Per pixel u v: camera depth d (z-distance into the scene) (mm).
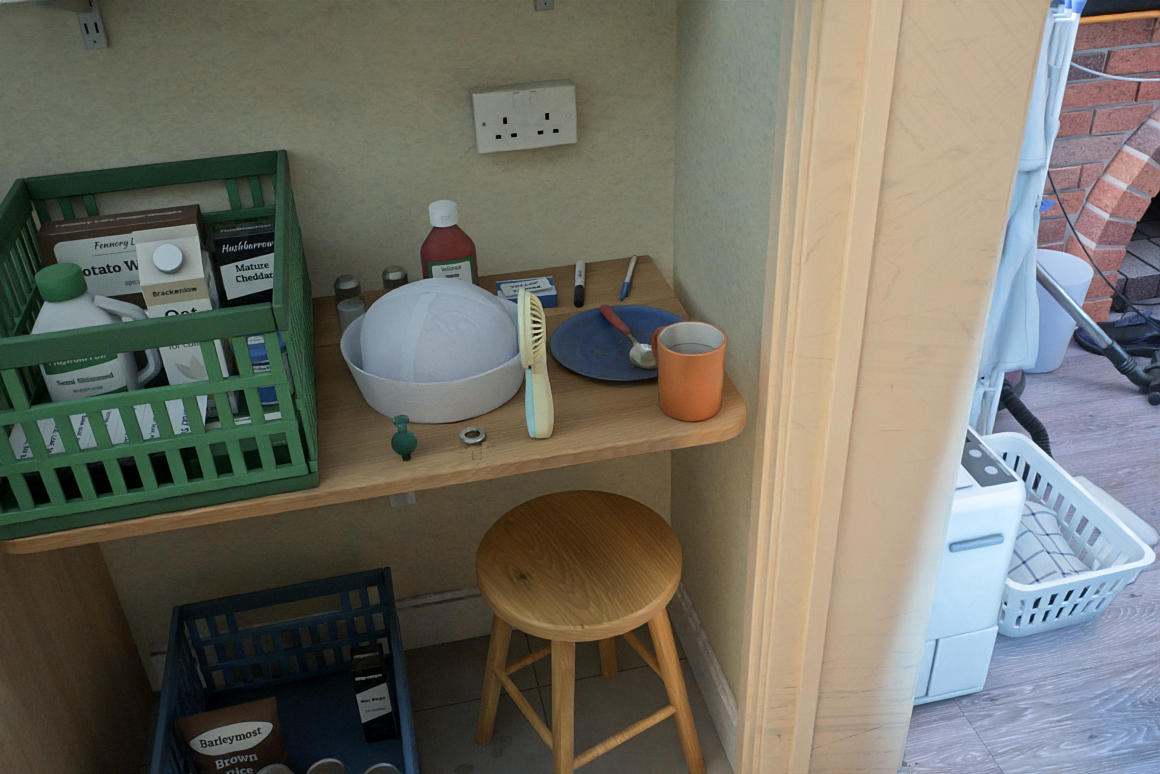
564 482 1849
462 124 1477
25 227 1354
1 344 987
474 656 1933
